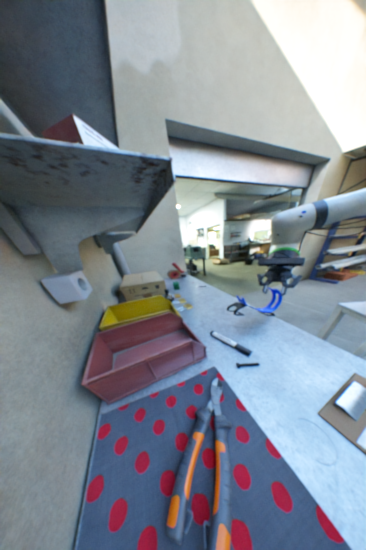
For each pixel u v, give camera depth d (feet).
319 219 1.274
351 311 1.851
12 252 0.657
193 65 2.763
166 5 2.331
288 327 1.436
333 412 0.734
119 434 0.721
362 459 0.585
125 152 0.430
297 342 1.232
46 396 0.568
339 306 2.000
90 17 0.621
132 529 0.477
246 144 4.006
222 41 2.765
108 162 0.466
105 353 1.075
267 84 3.376
